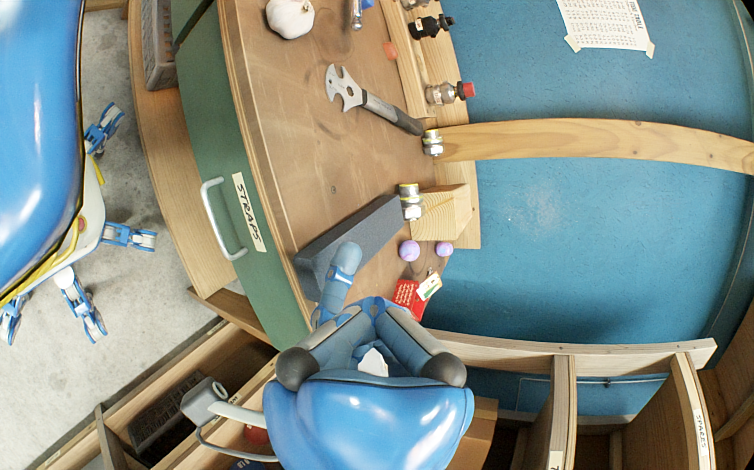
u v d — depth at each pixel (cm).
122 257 63.0
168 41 50.7
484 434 38.1
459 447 38.2
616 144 33.3
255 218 30.3
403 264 44.8
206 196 28.9
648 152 28.4
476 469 34.4
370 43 34.3
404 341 10.1
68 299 33.0
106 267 57.5
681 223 32.4
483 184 68.5
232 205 32.3
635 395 47.2
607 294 55.9
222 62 22.1
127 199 64.2
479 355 56.4
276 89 20.3
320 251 22.7
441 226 43.3
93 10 29.3
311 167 24.9
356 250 18.9
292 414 7.9
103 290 55.8
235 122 25.0
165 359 73.8
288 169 22.4
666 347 25.5
